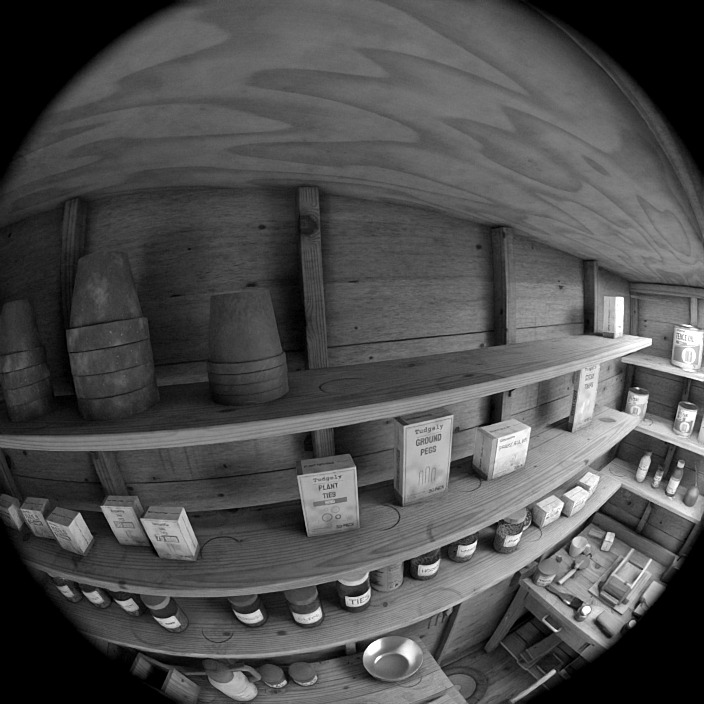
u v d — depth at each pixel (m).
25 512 0.255
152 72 0.138
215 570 0.353
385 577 0.532
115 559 0.314
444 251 0.626
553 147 0.254
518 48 0.117
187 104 0.208
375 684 0.571
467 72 0.169
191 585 0.312
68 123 0.145
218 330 0.348
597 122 0.169
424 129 0.284
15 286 0.339
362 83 0.207
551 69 0.127
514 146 0.281
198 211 0.466
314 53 0.162
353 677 0.610
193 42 0.118
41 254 0.359
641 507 0.864
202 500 0.543
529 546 0.595
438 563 0.563
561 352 0.536
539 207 0.465
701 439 0.513
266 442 0.569
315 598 0.443
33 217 0.330
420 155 0.353
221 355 0.348
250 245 0.506
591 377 0.679
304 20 0.119
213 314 0.352
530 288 0.724
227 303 0.343
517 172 0.350
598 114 0.155
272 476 0.583
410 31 0.129
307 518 0.440
